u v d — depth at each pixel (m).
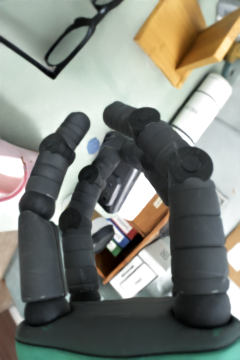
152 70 0.244
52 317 0.053
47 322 0.052
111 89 0.221
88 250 0.102
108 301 0.085
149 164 0.111
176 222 0.057
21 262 0.063
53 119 0.195
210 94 0.341
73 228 0.105
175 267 0.053
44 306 0.055
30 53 0.126
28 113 0.167
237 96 0.771
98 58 0.175
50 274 0.062
